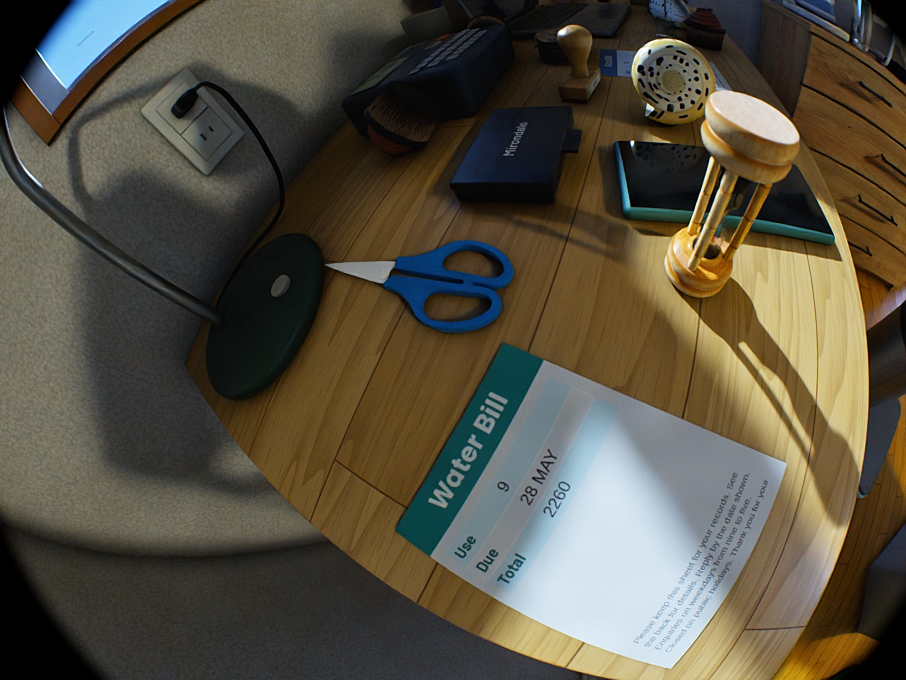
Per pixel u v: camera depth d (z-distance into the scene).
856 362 0.073
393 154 0.251
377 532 0.123
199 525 0.271
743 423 0.094
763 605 0.052
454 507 0.118
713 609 0.062
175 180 0.197
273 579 0.326
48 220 0.073
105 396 0.163
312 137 0.330
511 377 0.135
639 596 0.079
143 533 0.182
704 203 0.098
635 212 0.143
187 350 0.260
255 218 0.303
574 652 0.074
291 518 0.444
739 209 0.121
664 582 0.078
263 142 0.191
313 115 0.317
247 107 0.235
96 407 0.151
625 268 0.140
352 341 0.174
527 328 0.144
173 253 0.222
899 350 0.150
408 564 0.112
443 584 0.104
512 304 0.152
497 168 0.174
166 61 0.119
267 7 0.175
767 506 0.074
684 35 0.251
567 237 0.158
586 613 0.082
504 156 0.177
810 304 0.096
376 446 0.142
